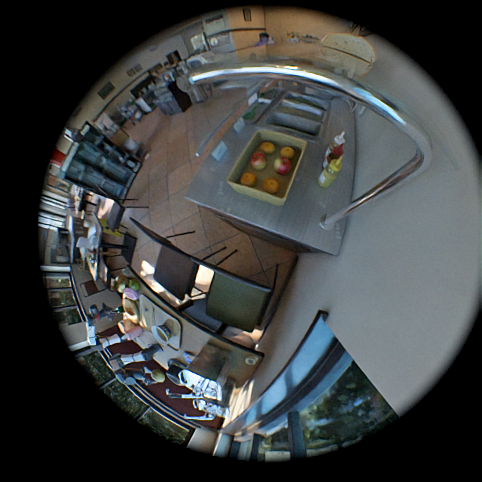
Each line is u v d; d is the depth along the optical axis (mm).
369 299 203
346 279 327
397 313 118
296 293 752
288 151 459
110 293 1036
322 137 517
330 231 454
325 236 452
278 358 462
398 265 160
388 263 189
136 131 2032
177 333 541
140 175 1621
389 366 68
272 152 494
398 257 166
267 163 503
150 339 534
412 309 92
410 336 70
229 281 827
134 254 1394
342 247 430
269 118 572
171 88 1125
